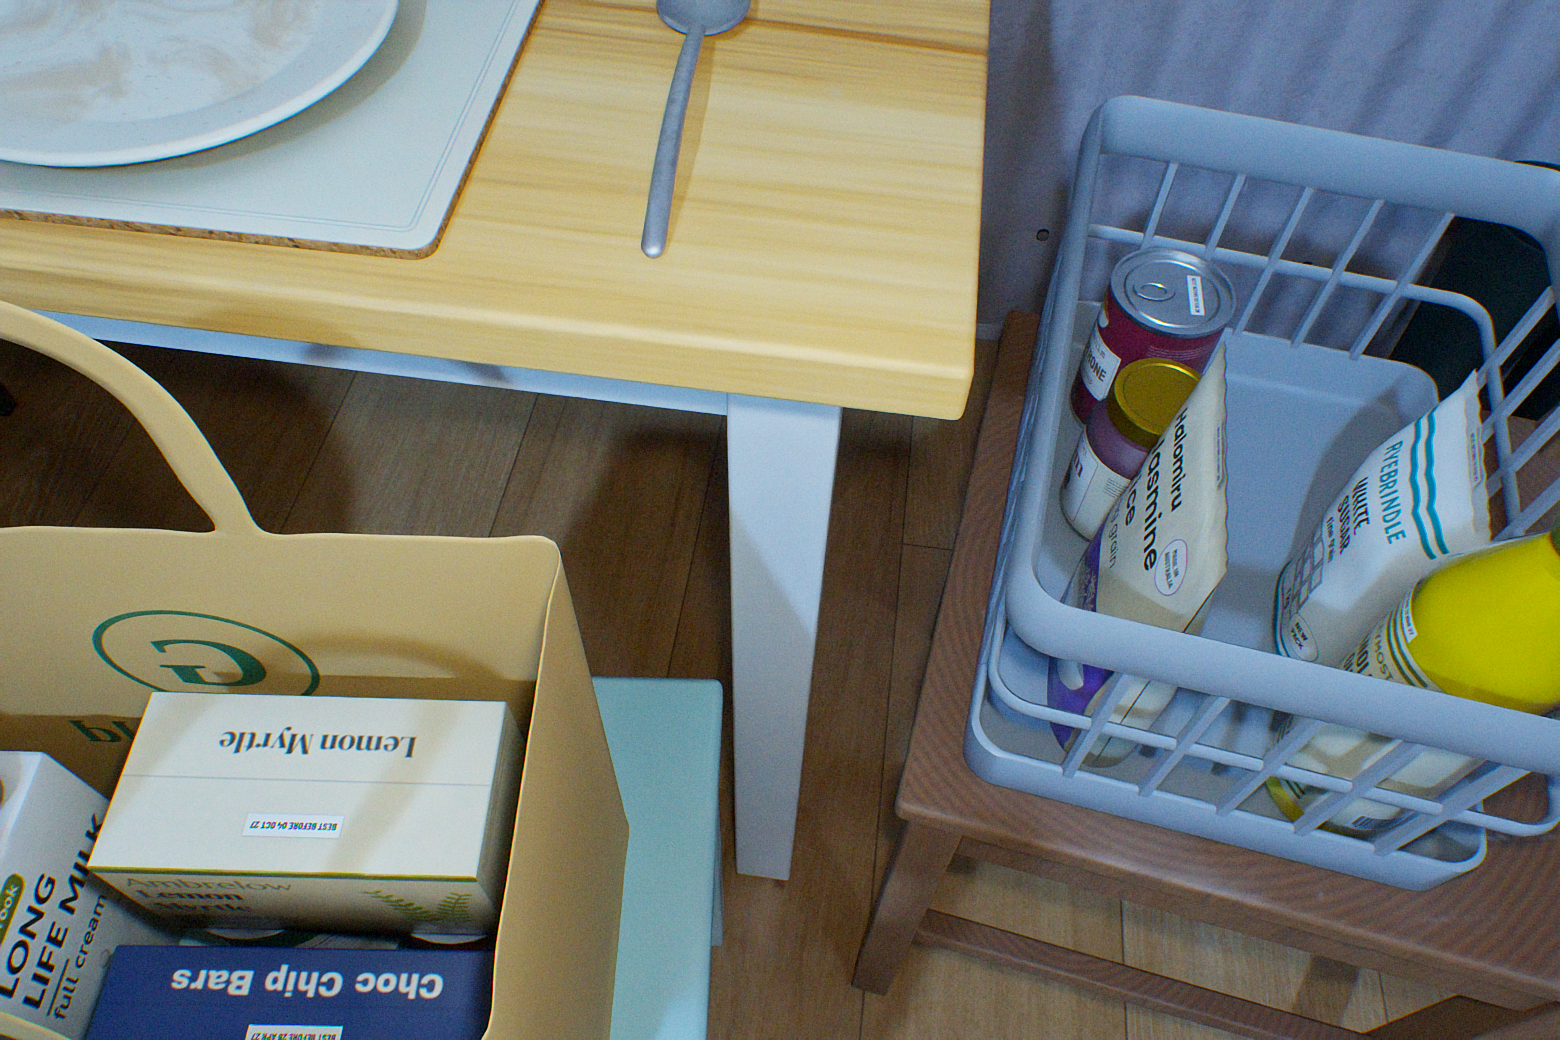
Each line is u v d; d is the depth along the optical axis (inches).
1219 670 17.45
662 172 16.40
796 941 39.06
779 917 39.51
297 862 15.22
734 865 40.53
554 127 17.70
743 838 36.90
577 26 19.33
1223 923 25.10
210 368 53.54
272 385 53.04
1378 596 21.87
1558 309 23.51
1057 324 21.31
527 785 12.94
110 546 14.82
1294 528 27.91
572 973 16.52
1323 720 17.89
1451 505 20.63
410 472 50.31
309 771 15.97
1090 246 51.01
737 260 16.05
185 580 15.51
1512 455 23.91
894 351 15.11
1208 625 26.22
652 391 19.58
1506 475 24.05
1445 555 20.36
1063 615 17.53
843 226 16.54
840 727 43.76
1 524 48.09
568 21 19.41
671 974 21.59
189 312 16.04
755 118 17.98
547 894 14.37
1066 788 22.94
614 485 50.22
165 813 15.55
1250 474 28.86
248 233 15.79
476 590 15.65
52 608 16.20
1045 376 20.85
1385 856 21.68
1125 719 22.10
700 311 15.44
